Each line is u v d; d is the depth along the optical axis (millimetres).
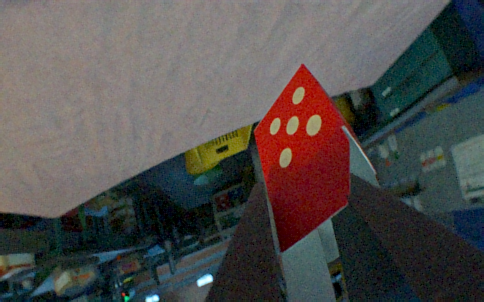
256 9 268
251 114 607
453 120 899
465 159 858
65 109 276
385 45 432
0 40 126
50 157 353
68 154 382
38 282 992
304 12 293
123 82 299
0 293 1440
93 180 551
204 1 231
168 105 414
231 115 568
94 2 167
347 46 411
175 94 392
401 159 1536
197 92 415
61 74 218
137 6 199
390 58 508
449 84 575
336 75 537
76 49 203
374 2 283
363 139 1428
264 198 84
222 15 262
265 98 545
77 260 1146
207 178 2228
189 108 458
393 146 1498
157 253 4722
